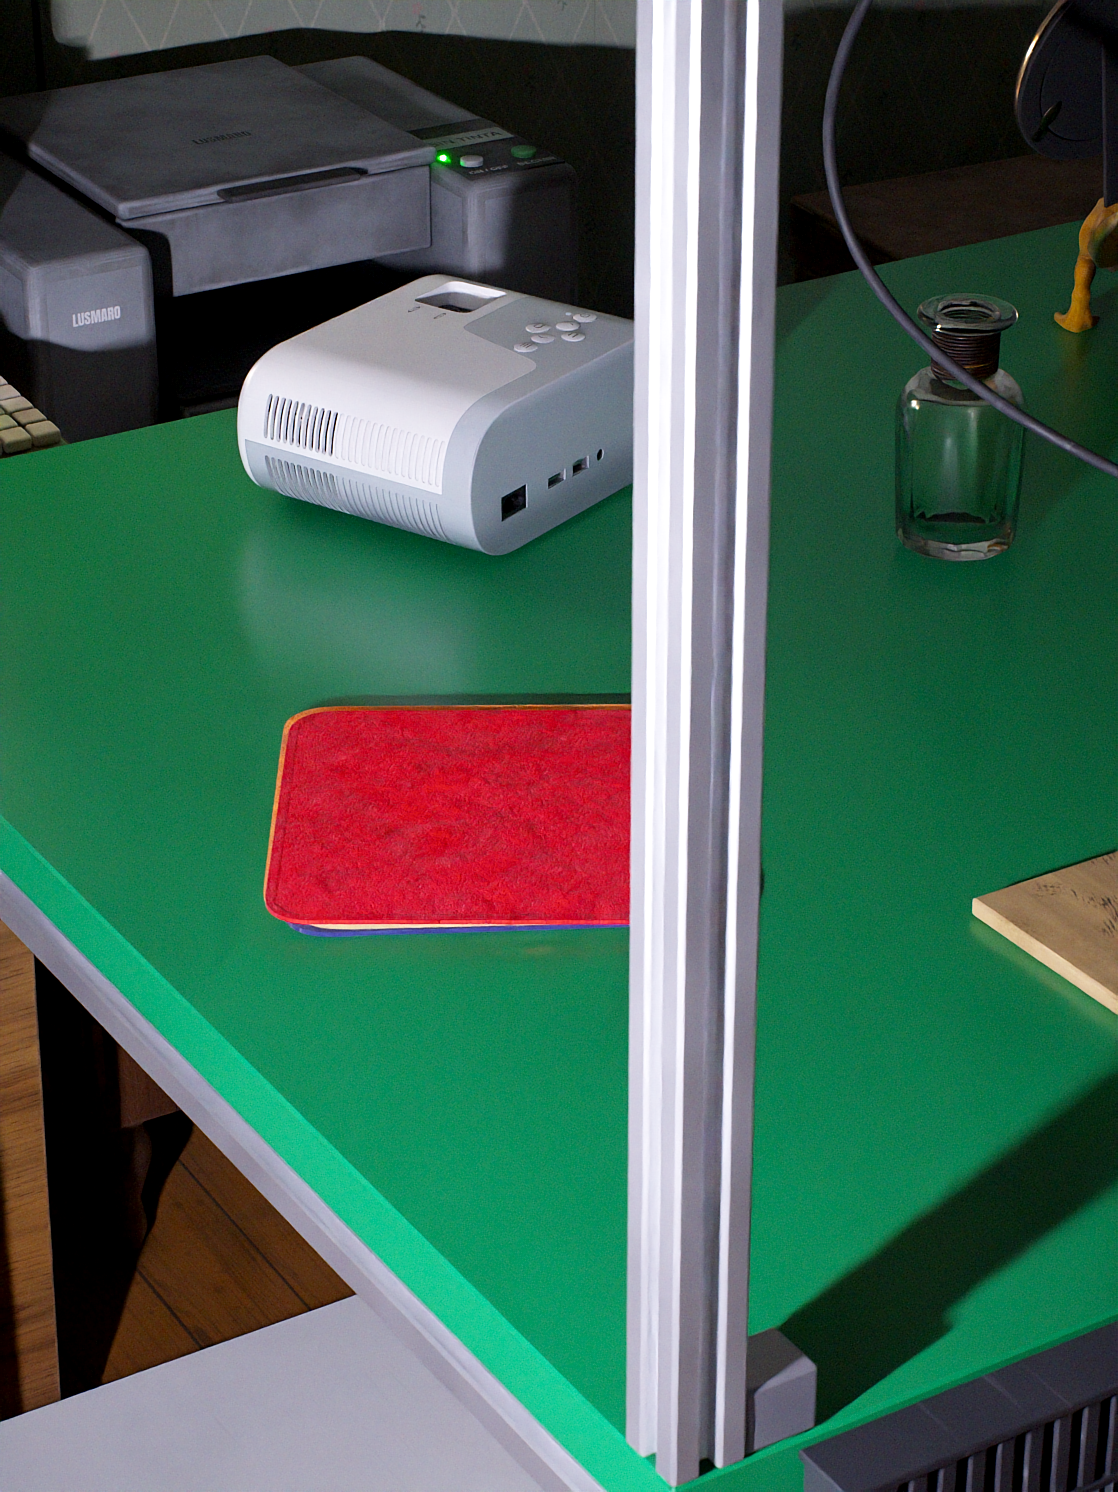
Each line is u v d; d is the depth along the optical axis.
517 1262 1.298
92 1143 2.677
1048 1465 1.241
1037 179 2.941
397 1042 1.432
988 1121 1.380
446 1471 2.127
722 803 1.082
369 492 1.845
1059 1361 1.250
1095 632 1.770
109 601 1.805
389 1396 2.191
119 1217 2.706
